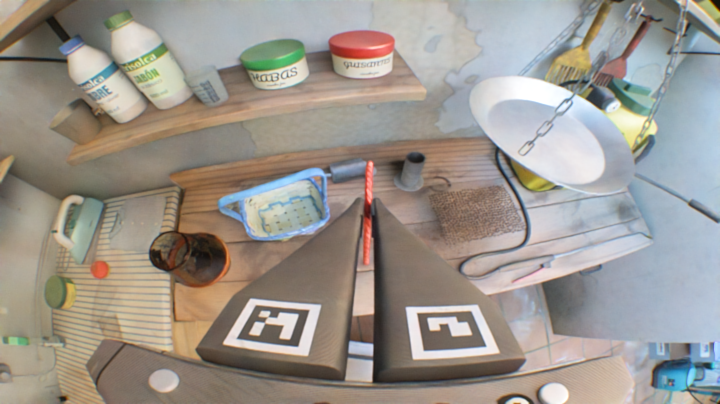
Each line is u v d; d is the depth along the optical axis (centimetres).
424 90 31.5
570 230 60.5
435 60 42.7
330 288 6.9
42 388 31.1
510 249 58.8
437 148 69.5
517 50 38.9
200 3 25.0
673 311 42.3
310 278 7.4
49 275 59.0
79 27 20.1
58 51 22.3
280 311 5.8
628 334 60.4
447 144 67.8
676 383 50.9
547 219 62.8
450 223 60.3
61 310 53.2
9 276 41.2
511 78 34.5
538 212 64.1
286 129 60.1
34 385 28.9
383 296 6.7
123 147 33.0
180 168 69.2
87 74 22.4
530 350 110.4
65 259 62.9
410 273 7.7
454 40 37.6
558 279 113.5
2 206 43.3
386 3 29.8
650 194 56.9
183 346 58.7
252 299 6.2
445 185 70.0
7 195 45.7
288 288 6.9
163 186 77.5
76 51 19.1
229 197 45.1
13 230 47.1
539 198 66.1
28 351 35.5
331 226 11.9
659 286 51.3
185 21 27.5
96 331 50.6
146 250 61.2
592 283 88.0
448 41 37.9
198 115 32.2
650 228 57.9
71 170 56.9
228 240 65.9
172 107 34.3
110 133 33.4
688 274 39.7
